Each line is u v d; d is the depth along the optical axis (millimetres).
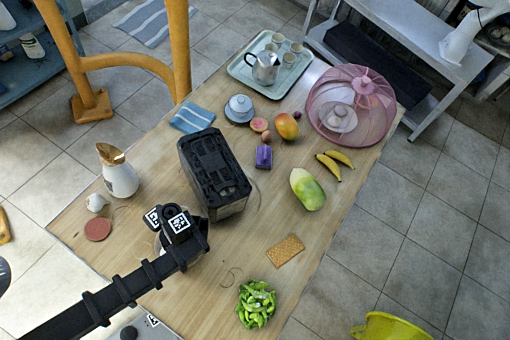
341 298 1827
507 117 2744
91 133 2079
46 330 505
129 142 2090
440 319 1851
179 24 1272
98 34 2493
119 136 2099
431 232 2110
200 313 996
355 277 1895
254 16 2862
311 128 1401
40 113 2092
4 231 1692
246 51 1536
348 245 1982
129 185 1070
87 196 1114
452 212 2207
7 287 485
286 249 1126
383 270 1941
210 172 1034
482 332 1852
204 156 1059
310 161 1319
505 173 2445
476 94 2700
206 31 2681
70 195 1869
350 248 1975
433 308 1876
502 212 2270
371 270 1930
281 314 1029
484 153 2508
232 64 1477
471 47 2075
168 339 1465
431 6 2385
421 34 2056
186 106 1335
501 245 2142
